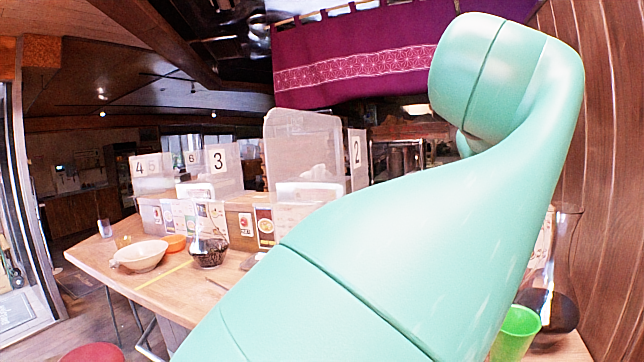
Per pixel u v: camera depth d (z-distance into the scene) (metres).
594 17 0.292
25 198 1.528
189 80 3.891
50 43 1.539
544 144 0.091
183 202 1.103
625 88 0.256
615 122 0.296
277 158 2.091
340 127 1.882
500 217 0.073
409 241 0.069
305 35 1.702
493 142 0.173
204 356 0.063
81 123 4.675
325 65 1.676
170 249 0.996
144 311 1.993
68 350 1.380
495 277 0.067
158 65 2.986
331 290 0.065
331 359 0.054
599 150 0.351
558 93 0.107
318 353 0.056
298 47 1.750
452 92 0.164
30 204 1.562
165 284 0.761
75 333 1.582
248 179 4.203
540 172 0.084
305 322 0.061
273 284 0.073
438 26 1.361
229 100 6.218
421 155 1.989
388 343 0.056
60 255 3.232
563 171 0.506
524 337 0.304
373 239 0.072
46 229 3.885
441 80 0.165
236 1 1.789
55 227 3.817
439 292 0.062
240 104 7.015
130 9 1.160
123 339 1.606
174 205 1.137
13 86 1.373
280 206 0.888
